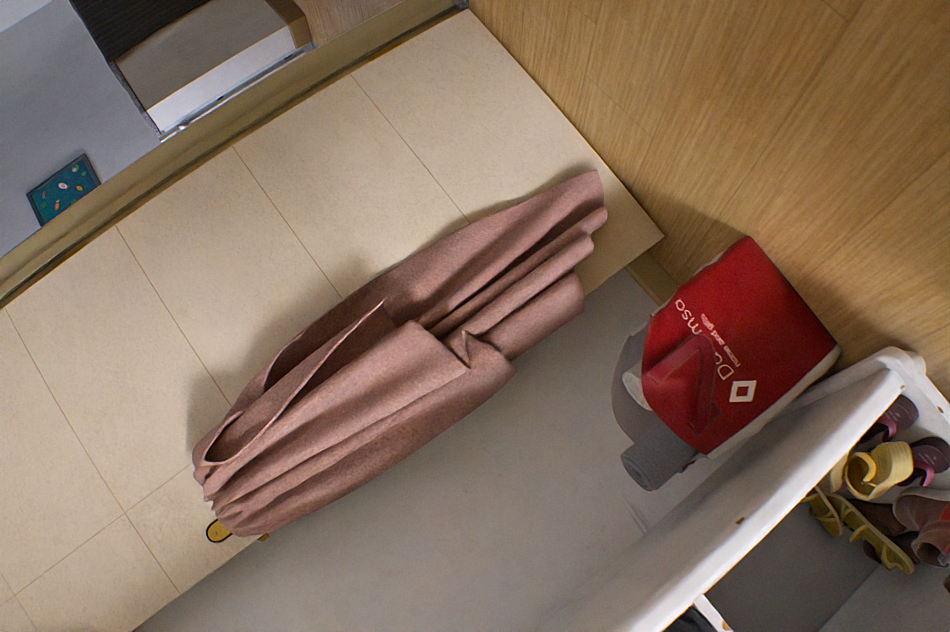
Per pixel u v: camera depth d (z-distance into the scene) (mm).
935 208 749
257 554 1274
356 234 1293
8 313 1179
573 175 1372
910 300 881
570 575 1270
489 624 1237
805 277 1068
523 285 1214
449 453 1349
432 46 1398
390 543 1287
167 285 1230
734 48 881
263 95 1394
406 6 1483
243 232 1268
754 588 1232
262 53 2593
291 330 1242
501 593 1257
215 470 1080
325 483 1126
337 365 1186
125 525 1132
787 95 854
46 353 1174
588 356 1420
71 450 1145
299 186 1300
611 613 873
